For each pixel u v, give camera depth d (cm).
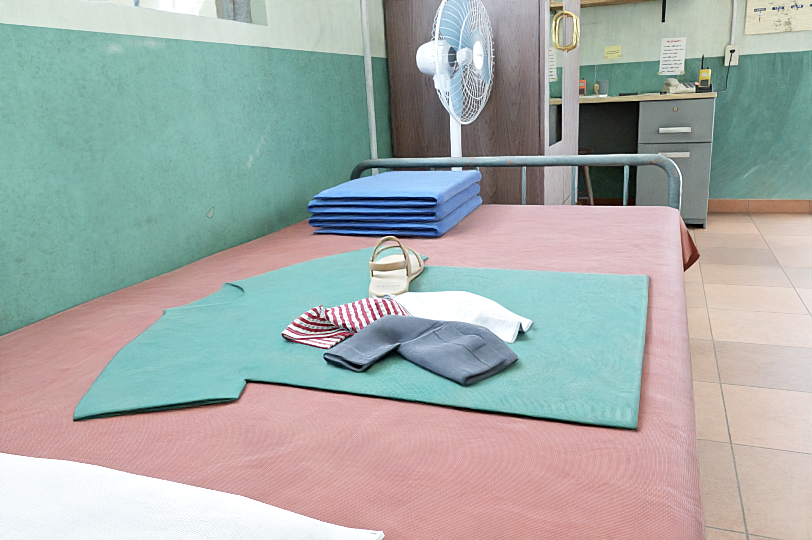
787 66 372.5
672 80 372.9
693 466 54.8
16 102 98.2
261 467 56.8
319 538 37.1
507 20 205.9
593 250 126.5
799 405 162.4
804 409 160.3
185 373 76.6
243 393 71.9
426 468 55.5
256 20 159.3
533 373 71.4
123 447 61.7
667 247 125.6
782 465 137.7
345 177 201.1
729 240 333.0
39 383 77.3
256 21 159.3
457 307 86.6
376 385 70.7
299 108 174.0
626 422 60.0
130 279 121.1
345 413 65.7
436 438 60.3
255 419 65.4
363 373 73.8
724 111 390.3
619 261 116.8
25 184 100.2
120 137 117.3
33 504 35.9
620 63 404.4
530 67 207.2
